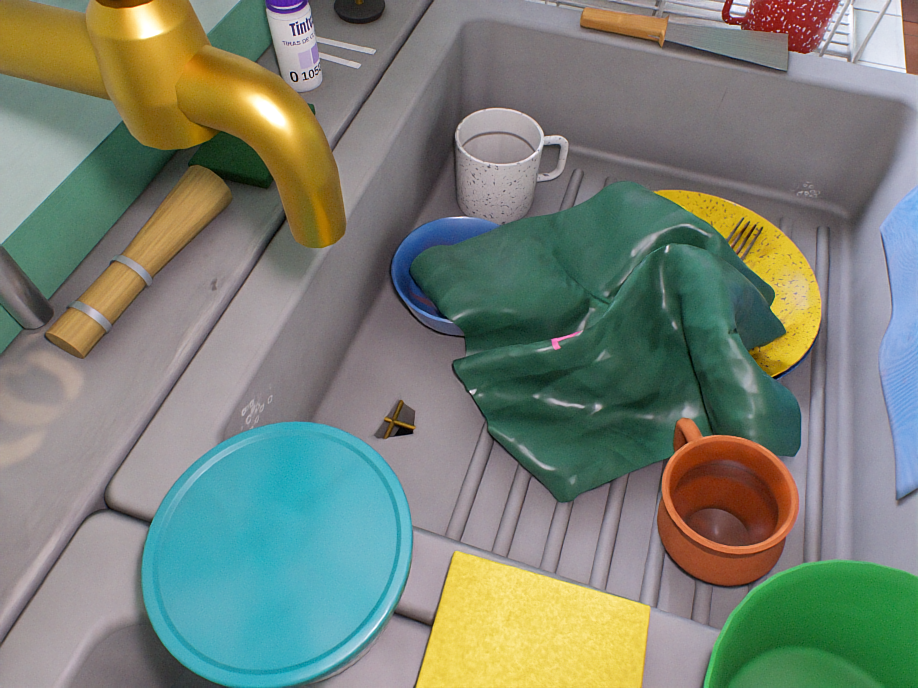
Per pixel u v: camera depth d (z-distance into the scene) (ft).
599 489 1.648
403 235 2.053
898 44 2.359
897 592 0.918
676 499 1.557
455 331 1.785
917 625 0.930
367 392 1.795
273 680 0.833
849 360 1.849
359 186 1.635
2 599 1.077
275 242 1.522
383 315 1.939
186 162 1.670
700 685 1.021
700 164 2.245
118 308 1.350
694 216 1.809
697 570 1.399
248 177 1.601
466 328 1.722
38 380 1.308
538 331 1.771
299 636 0.868
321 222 0.759
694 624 1.082
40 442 1.234
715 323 1.526
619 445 1.635
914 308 1.553
